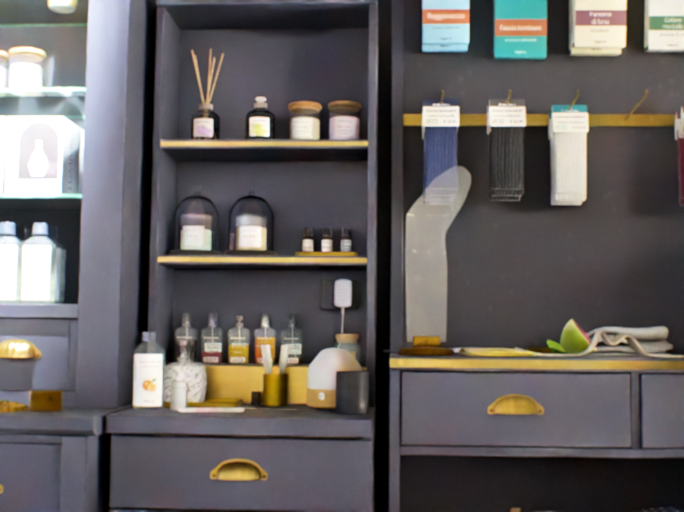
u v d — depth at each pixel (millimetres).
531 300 2427
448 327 2432
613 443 2012
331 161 2472
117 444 1972
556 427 2021
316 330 2437
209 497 1953
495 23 2436
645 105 2454
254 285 2455
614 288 2418
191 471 1960
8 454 1928
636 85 2459
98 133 2185
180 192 2486
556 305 2422
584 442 2015
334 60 2494
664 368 2010
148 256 2400
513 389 2032
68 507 1901
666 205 2429
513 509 1948
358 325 2432
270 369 2285
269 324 2364
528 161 2457
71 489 1903
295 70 2497
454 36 2408
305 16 2408
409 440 2035
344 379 2038
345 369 2152
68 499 1902
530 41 2433
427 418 2037
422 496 2405
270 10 2365
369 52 2308
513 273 2435
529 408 2005
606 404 2019
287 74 2498
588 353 2195
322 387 2147
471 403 2034
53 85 2524
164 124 2355
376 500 2426
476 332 2427
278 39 2507
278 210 2468
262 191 2475
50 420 1900
